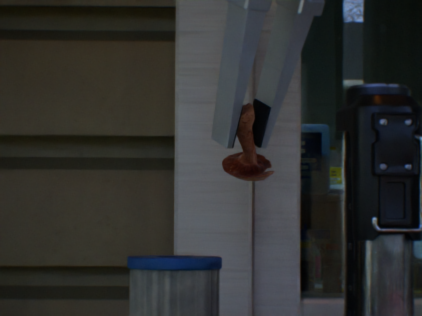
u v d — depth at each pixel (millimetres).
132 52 999
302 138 4696
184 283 777
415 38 7245
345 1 7253
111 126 991
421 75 7234
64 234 989
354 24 7247
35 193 993
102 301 993
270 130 866
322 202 5021
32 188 993
